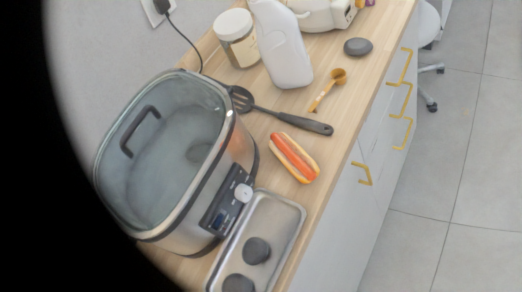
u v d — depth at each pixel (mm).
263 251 364
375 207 906
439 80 1815
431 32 1416
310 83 686
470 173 1347
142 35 530
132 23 500
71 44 341
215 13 769
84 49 374
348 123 614
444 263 992
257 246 368
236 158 435
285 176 507
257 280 328
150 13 542
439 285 909
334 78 706
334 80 677
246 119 601
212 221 341
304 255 424
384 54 772
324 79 705
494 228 1112
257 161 508
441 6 1782
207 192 353
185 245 298
